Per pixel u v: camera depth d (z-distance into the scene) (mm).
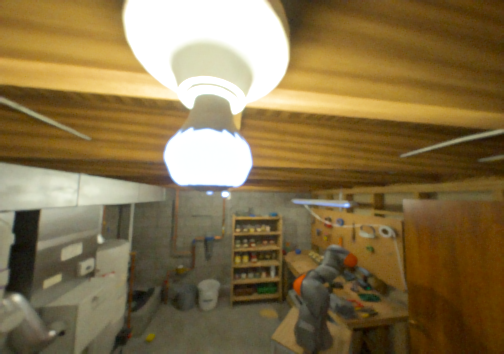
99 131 512
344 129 642
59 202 773
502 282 838
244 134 581
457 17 216
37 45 140
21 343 702
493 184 940
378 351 1598
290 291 2552
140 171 897
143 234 2509
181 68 106
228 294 2630
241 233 2432
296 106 201
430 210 1120
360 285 1675
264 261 2576
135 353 1656
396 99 192
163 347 1725
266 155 587
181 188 2469
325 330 1027
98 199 1008
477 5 224
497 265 855
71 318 849
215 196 2710
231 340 1818
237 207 2750
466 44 215
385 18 198
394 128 677
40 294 825
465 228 965
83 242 1066
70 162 850
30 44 140
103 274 1400
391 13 200
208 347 1731
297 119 615
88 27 148
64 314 846
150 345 1747
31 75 154
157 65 123
